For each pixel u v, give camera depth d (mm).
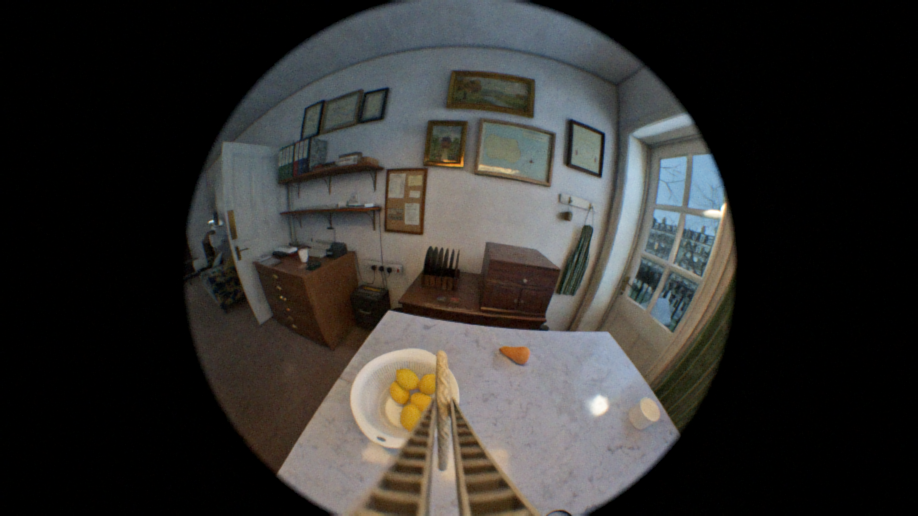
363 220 1413
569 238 1291
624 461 151
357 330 1552
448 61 793
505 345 647
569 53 533
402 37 567
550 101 867
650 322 806
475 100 938
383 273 1597
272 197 1145
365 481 158
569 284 1402
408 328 686
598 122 853
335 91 893
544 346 642
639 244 1016
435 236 1412
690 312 376
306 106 931
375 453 228
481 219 1324
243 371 605
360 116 1004
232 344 727
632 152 785
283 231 1412
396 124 1067
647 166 784
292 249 1215
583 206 1159
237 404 366
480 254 1432
